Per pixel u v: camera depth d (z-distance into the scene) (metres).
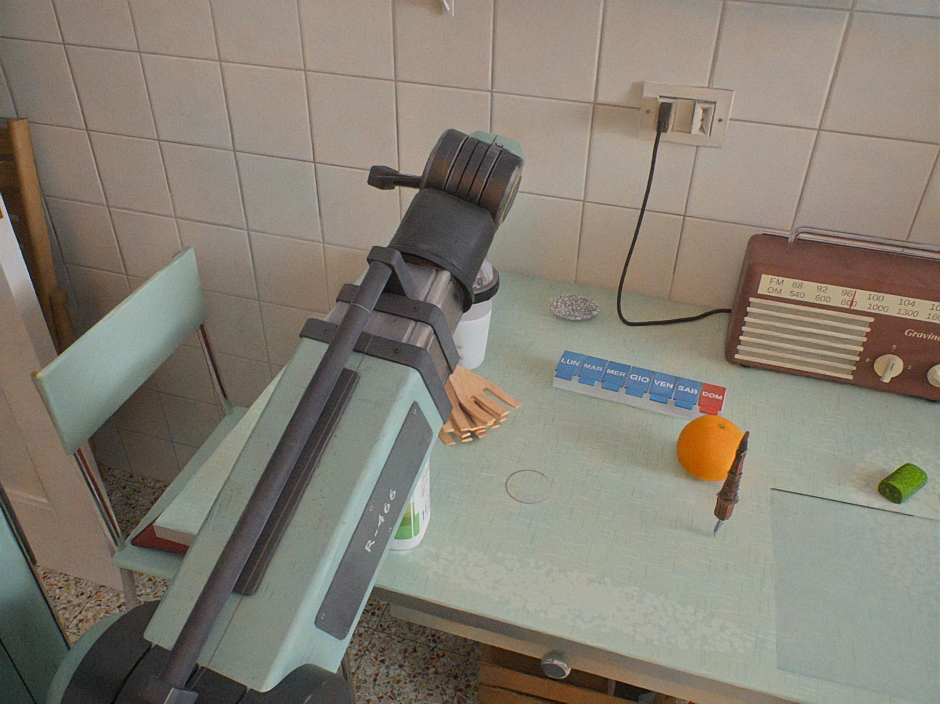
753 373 1.098
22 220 1.522
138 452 1.927
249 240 1.452
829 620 0.776
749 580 0.814
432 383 0.553
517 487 0.917
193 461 1.367
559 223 1.244
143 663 0.455
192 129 1.355
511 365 1.106
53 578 1.724
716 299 1.234
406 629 1.634
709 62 1.047
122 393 1.173
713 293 1.230
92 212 1.532
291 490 0.495
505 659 1.576
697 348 1.144
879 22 0.962
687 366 1.109
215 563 0.484
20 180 1.471
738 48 1.026
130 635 0.469
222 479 0.921
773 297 1.025
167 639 0.465
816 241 1.052
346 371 0.531
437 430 0.592
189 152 1.383
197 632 0.436
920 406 1.044
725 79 1.052
